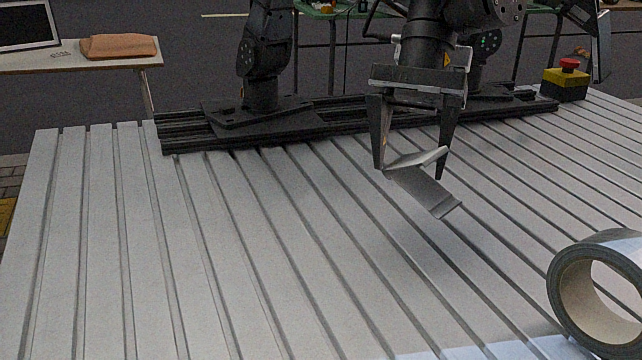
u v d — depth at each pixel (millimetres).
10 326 500
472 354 487
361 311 546
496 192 768
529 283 582
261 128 888
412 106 608
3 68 1831
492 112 1034
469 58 631
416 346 493
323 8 1931
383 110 593
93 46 2045
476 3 521
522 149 910
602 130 1002
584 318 507
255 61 858
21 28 2029
